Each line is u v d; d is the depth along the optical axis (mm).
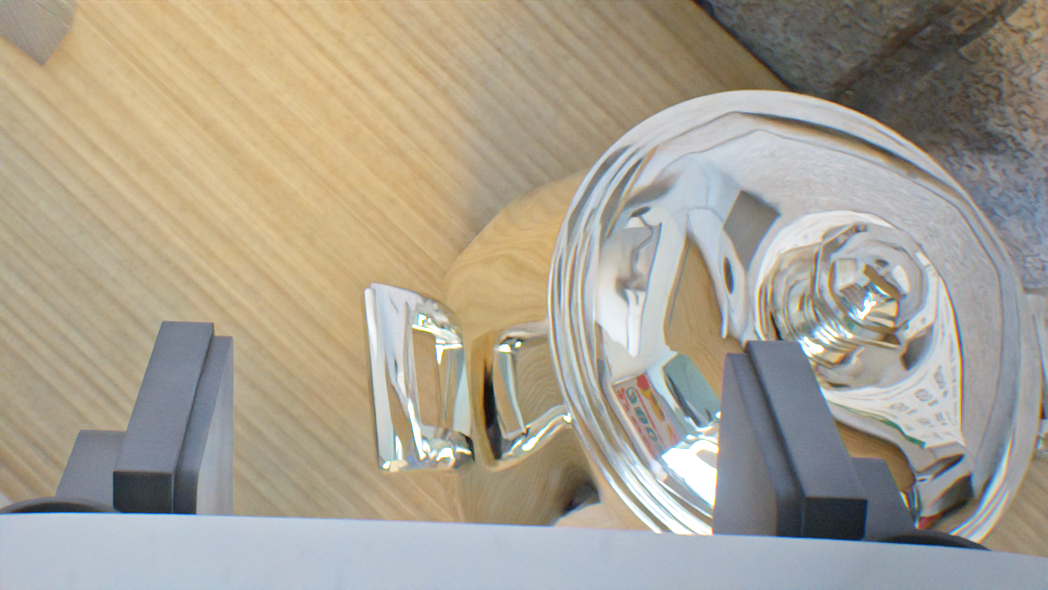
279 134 524
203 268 508
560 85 546
